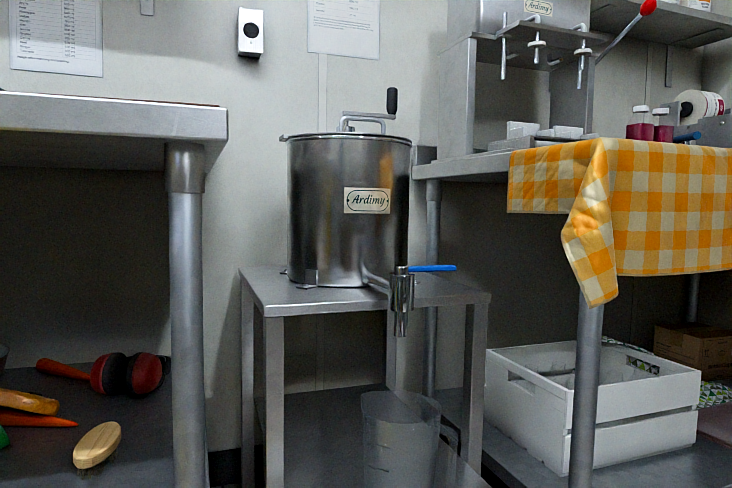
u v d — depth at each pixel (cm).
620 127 170.2
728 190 85.2
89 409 88.0
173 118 53.9
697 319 184.9
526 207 91.1
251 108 126.7
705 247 84.5
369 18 135.2
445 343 153.1
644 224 79.0
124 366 97.2
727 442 114.0
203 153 59.3
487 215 154.3
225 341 129.6
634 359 130.4
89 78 113.4
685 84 179.3
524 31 113.3
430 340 139.9
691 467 104.5
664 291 184.7
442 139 129.8
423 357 141.7
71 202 114.4
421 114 143.5
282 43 128.0
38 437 77.2
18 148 67.1
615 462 105.4
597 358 82.7
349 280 94.6
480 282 155.6
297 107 130.8
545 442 104.6
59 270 114.7
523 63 137.5
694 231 83.1
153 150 67.4
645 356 124.5
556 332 168.1
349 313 141.1
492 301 157.8
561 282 167.0
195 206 58.8
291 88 129.8
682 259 82.7
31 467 68.5
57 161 90.6
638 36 167.4
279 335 80.0
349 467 93.1
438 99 145.0
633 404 104.8
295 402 122.9
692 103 150.8
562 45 122.6
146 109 52.9
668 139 130.1
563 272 166.9
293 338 136.0
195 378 60.3
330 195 93.5
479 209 153.1
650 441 107.7
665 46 174.3
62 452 72.8
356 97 136.2
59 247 114.3
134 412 87.2
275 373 80.3
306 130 132.2
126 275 119.9
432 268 80.5
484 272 155.8
